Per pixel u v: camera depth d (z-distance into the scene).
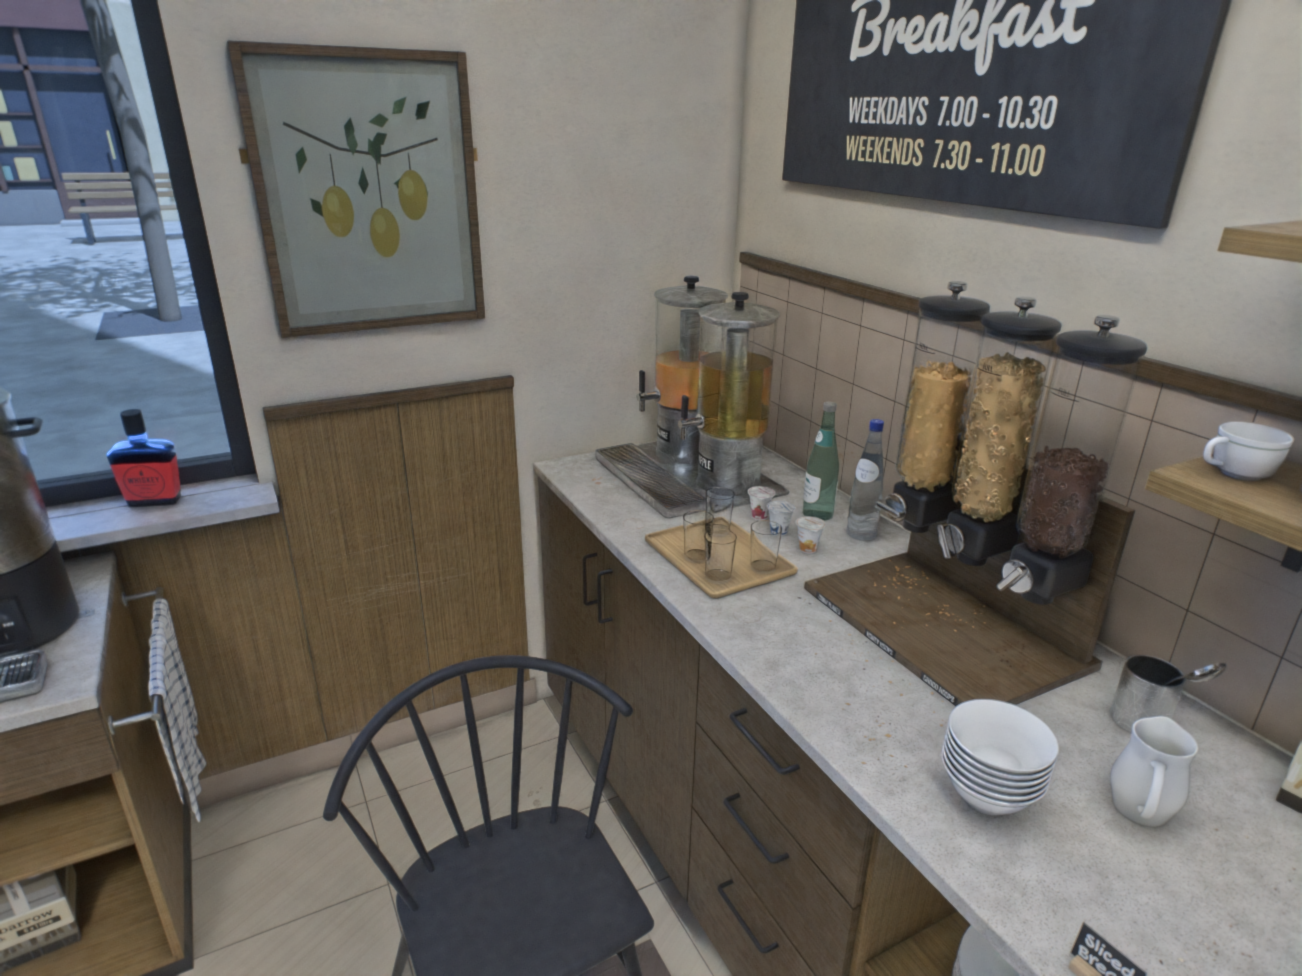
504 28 1.948
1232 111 1.245
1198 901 1.078
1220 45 1.243
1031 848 1.150
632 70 2.125
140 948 1.836
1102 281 1.471
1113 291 1.457
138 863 2.038
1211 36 1.230
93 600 1.774
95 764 1.556
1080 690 1.465
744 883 1.669
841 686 1.464
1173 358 1.386
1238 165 1.250
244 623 2.198
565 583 2.339
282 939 1.986
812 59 1.990
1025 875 1.109
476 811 2.348
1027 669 1.485
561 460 2.380
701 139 2.286
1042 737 1.187
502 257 2.153
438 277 2.085
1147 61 1.315
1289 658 1.302
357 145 1.888
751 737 1.456
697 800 1.800
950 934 1.447
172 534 2.027
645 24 2.096
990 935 1.044
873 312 1.977
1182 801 1.156
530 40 1.984
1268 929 1.043
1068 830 1.179
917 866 1.148
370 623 2.372
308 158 1.852
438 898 1.569
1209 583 1.389
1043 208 1.521
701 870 1.852
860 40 1.842
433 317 2.104
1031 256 1.588
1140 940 1.026
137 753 1.777
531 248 2.180
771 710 1.423
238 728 2.307
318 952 1.957
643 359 2.469
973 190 1.649
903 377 1.928
